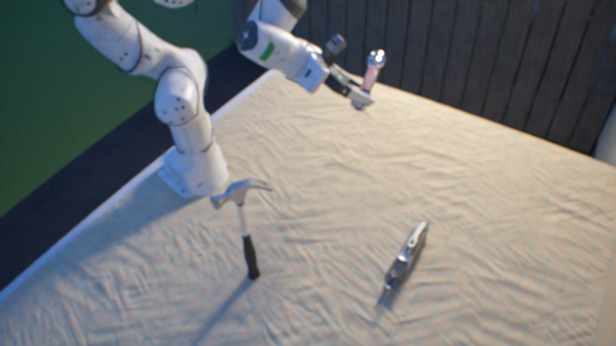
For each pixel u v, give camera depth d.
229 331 1.028
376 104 1.636
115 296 1.092
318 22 3.171
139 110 3.144
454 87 2.930
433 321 1.036
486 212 1.267
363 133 1.522
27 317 1.043
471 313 1.046
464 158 1.427
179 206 1.304
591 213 1.253
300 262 1.162
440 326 1.026
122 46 1.000
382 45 3.019
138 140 2.910
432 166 1.404
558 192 1.315
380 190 1.336
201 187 1.317
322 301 1.081
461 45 2.719
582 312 1.031
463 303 1.066
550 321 1.020
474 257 1.160
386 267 1.146
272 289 1.107
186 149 1.228
